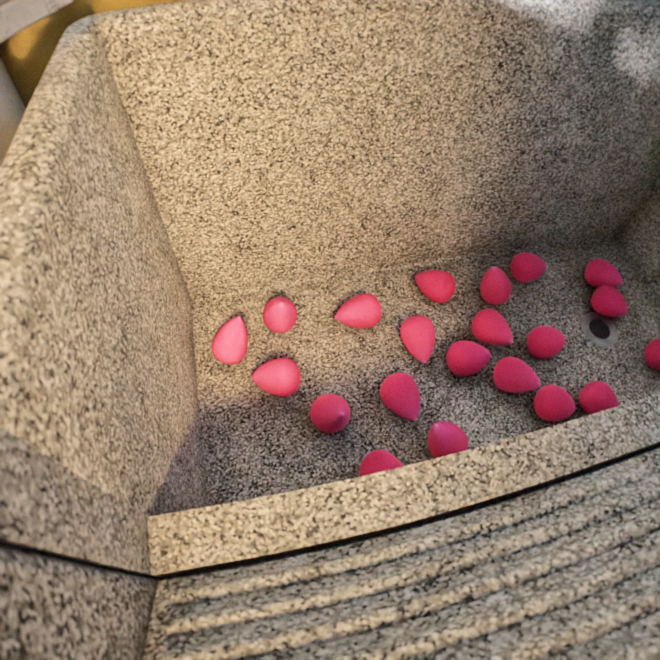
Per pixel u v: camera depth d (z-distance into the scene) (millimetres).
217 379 534
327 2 326
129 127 365
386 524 261
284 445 493
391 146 462
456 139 471
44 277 181
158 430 325
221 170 438
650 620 172
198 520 258
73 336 204
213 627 204
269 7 319
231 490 463
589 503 254
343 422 464
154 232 422
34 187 189
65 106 232
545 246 674
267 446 491
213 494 459
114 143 314
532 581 208
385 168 486
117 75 329
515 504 267
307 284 616
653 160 558
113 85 324
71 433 183
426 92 414
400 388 488
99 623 165
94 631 159
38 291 174
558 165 533
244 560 256
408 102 420
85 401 205
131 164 360
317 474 476
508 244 653
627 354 571
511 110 450
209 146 411
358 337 572
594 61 412
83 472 187
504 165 517
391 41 362
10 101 335
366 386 535
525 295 620
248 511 263
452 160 495
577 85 435
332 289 612
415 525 285
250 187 466
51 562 144
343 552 251
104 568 199
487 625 185
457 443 454
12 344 148
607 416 303
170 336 427
